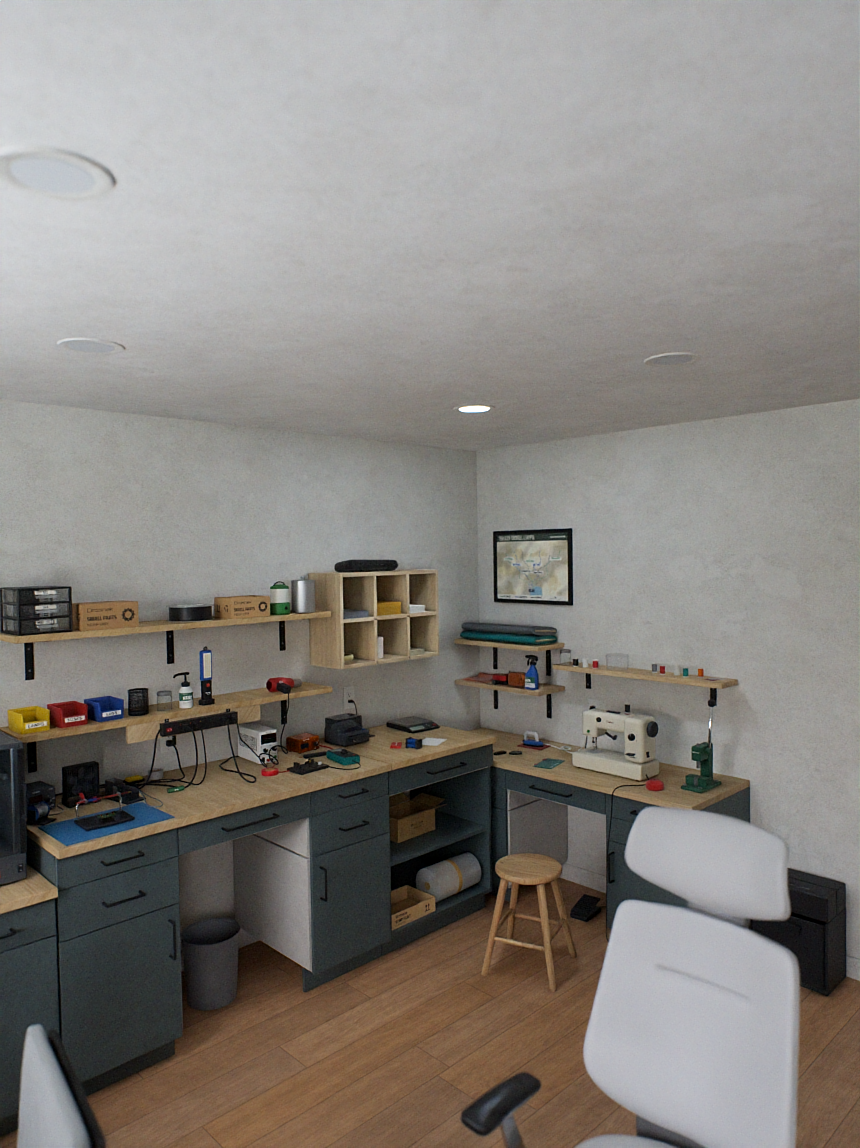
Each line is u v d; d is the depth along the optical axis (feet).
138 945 9.178
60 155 3.912
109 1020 8.955
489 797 13.424
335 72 3.303
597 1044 5.702
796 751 11.698
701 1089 5.373
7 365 8.237
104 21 2.964
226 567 12.190
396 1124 8.500
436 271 5.678
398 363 8.439
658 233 5.057
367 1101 8.864
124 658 11.111
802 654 11.592
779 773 11.886
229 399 10.248
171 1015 9.464
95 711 10.254
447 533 15.476
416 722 13.935
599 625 14.066
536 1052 9.676
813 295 6.371
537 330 7.255
